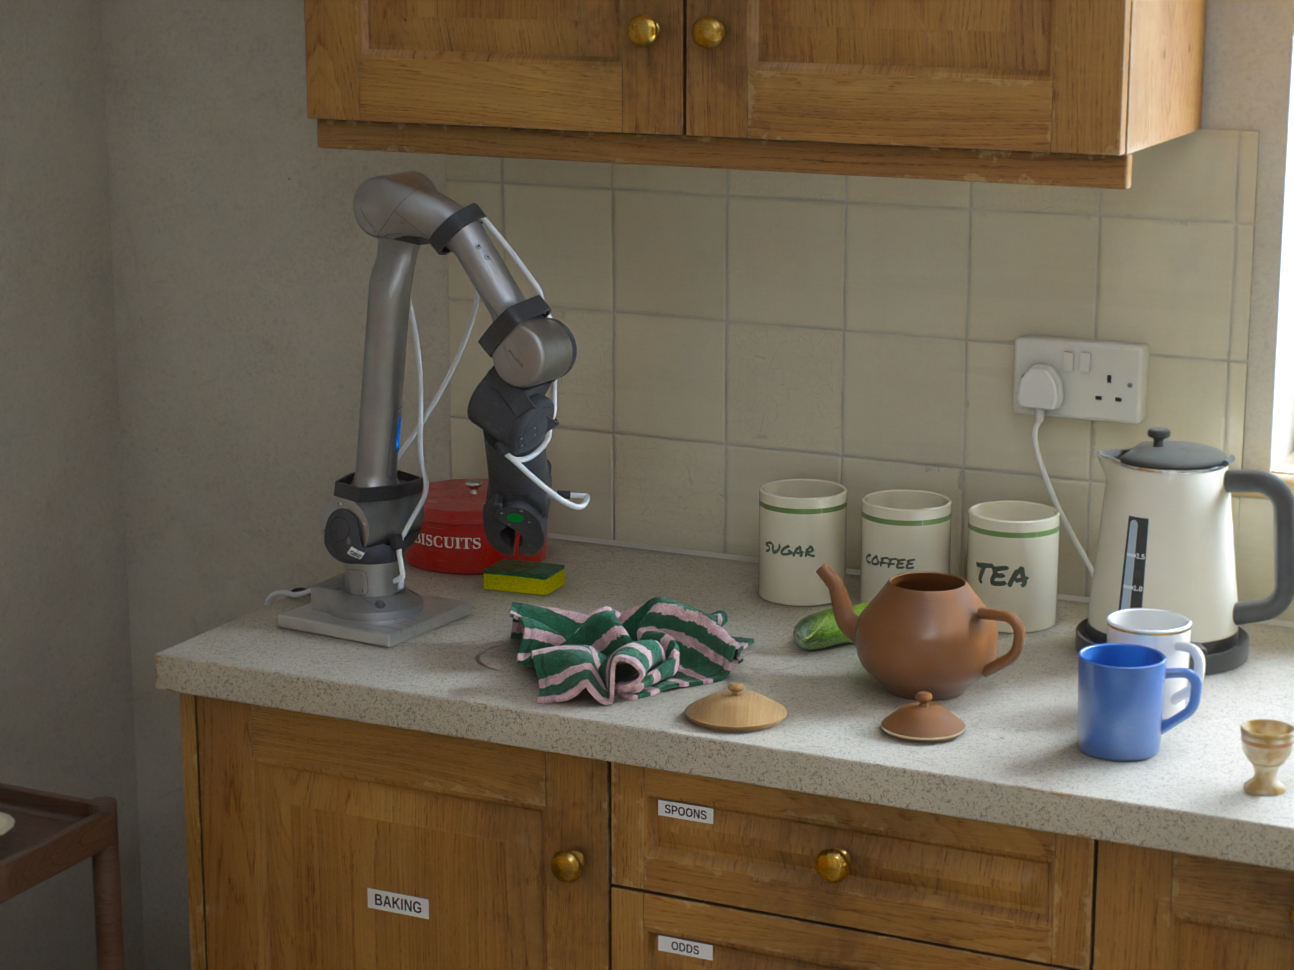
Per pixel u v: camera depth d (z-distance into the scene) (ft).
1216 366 9.479
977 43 8.580
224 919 9.503
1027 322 9.758
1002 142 8.597
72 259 11.322
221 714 9.321
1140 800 7.762
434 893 9.075
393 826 9.094
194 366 11.497
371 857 9.163
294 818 9.276
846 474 10.204
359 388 11.143
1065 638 9.399
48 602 11.402
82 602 11.617
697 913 8.622
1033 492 9.882
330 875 9.257
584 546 10.688
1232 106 9.293
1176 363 9.541
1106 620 9.066
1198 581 8.935
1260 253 9.354
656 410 10.512
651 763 8.430
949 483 10.023
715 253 10.260
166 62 11.240
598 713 8.570
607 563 10.426
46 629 11.407
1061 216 9.619
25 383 11.119
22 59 10.900
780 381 10.248
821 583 9.797
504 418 9.036
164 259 11.452
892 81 8.721
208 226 11.315
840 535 9.815
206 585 11.709
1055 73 8.473
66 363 11.354
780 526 9.764
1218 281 9.413
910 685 8.626
